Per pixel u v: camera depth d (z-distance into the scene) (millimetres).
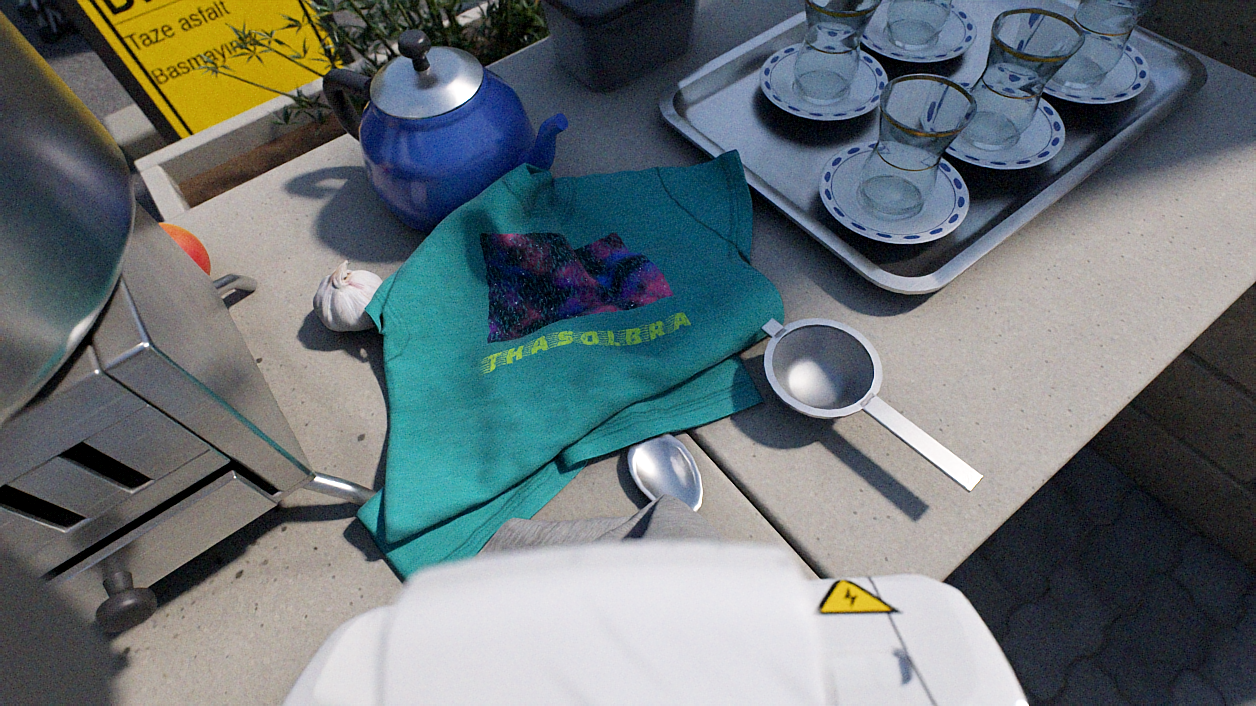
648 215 533
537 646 91
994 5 659
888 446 421
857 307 479
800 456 421
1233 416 913
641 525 386
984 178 535
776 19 674
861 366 431
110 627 318
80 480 286
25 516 282
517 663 91
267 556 406
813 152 562
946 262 476
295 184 584
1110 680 965
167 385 280
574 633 91
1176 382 954
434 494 395
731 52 613
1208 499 1019
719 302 462
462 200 493
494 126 481
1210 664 969
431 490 398
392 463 414
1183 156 540
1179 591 1024
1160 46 582
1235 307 834
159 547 336
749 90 610
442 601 96
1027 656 988
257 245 547
